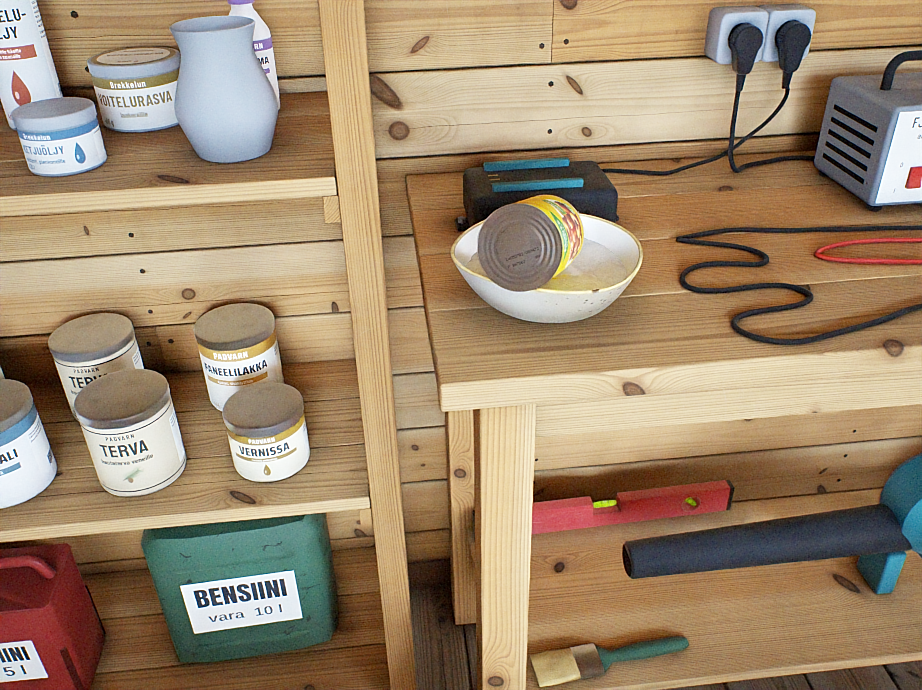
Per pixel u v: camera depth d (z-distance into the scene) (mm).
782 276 853
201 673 1301
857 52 1125
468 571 1439
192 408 1194
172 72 930
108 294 1197
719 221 976
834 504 1407
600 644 1176
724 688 1390
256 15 934
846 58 1128
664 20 1074
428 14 1038
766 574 1279
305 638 1314
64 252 1155
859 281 840
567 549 1334
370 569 1477
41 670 1213
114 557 1473
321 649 1335
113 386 1026
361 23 724
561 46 1077
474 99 1103
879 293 817
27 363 1243
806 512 1393
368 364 917
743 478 1538
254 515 1019
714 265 873
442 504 1490
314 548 1221
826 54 1122
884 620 1200
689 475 1519
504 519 847
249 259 1191
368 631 1362
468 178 966
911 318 774
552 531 1367
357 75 748
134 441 991
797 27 1030
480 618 940
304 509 1023
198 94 793
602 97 1120
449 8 1037
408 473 1442
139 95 914
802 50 1046
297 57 1049
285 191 800
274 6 1014
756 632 1187
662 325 774
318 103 1021
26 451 1010
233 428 1012
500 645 955
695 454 1492
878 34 1115
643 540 1177
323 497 1025
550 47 1077
